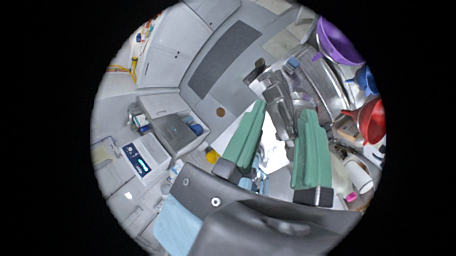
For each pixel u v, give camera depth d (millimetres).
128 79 618
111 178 407
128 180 574
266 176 544
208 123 1630
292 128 72
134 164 529
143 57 484
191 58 1059
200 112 1576
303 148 58
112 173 433
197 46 917
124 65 479
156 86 973
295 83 298
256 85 351
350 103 215
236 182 56
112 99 420
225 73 1163
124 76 564
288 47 759
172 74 1060
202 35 779
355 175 795
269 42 797
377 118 90
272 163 602
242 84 1180
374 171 137
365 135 108
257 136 57
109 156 480
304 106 133
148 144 741
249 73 1052
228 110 1415
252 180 380
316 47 183
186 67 1156
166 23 336
